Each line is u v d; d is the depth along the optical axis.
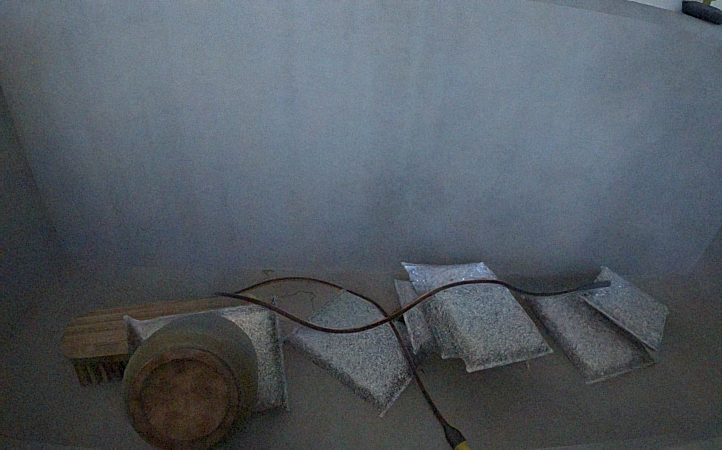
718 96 0.361
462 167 0.400
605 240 0.468
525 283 0.481
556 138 0.385
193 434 0.237
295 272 0.467
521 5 0.311
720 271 0.463
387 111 0.362
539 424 0.333
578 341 0.388
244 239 0.440
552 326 0.408
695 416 0.340
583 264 0.490
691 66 0.343
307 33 0.318
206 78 0.335
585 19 0.318
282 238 0.442
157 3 0.296
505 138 0.383
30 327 0.369
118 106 0.343
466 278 0.380
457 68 0.341
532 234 0.457
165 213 0.414
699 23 0.326
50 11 0.289
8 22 0.288
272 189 0.404
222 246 0.444
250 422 0.319
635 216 0.448
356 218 0.431
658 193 0.430
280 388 0.325
